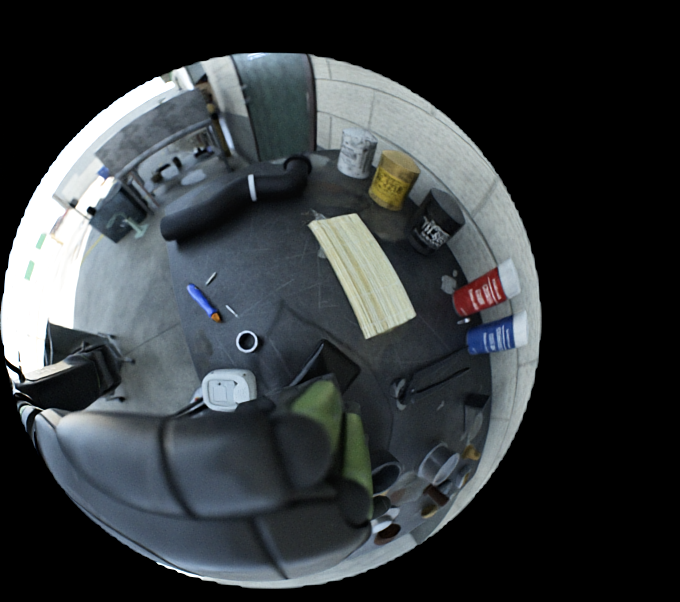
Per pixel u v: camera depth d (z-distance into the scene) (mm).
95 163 3920
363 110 172
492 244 114
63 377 66
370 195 310
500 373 136
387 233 290
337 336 266
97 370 143
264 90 324
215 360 282
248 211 339
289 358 269
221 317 296
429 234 214
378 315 255
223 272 313
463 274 246
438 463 130
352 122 256
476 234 155
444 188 177
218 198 282
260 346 278
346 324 268
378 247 276
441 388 214
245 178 283
